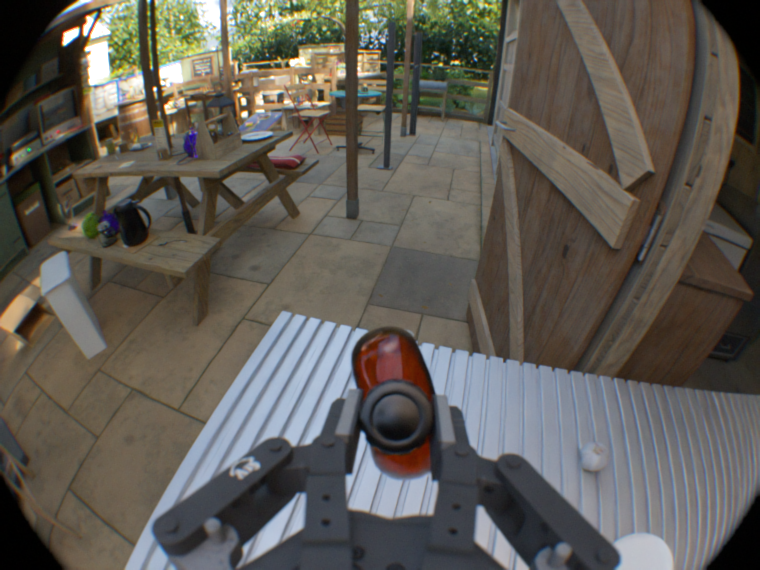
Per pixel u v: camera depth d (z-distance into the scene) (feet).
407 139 14.836
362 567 0.223
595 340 2.167
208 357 4.864
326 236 7.769
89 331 4.407
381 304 5.991
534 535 0.273
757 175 3.784
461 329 5.560
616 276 1.783
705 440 1.434
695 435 1.482
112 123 16.766
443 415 0.448
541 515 0.268
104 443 3.455
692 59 0.919
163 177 7.534
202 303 5.397
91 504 2.713
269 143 5.579
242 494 0.287
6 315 4.149
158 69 4.688
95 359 4.553
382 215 8.639
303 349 2.059
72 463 3.060
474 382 1.903
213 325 5.398
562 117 2.375
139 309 5.587
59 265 4.007
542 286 2.847
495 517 0.339
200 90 15.107
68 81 7.186
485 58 27.791
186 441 3.743
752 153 3.603
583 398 1.794
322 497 0.280
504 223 3.915
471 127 17.968
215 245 4.755
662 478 1.317
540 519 0.269
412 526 0.269
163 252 4.538
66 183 8.226
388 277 6.604
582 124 2.085
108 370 4.423
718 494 1.098
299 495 1.374
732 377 4.440
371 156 12.563
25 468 2.390
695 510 1.089
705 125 1.077
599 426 1.636
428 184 10.455
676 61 1.019
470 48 29.234
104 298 5.760
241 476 0.306
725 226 3.247
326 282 6.420
